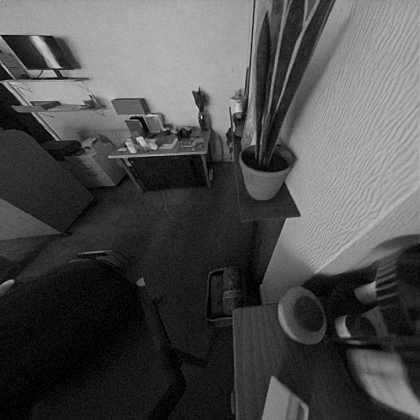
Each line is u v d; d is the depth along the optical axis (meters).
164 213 1.949
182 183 2.215
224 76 1.982
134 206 2.038
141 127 2.030
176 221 1.855
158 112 2.199
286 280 0.600
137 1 1.482
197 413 0.857
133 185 2.369
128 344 0.752
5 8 1.427
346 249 0.270
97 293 0.674
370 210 0.212
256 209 0.447
